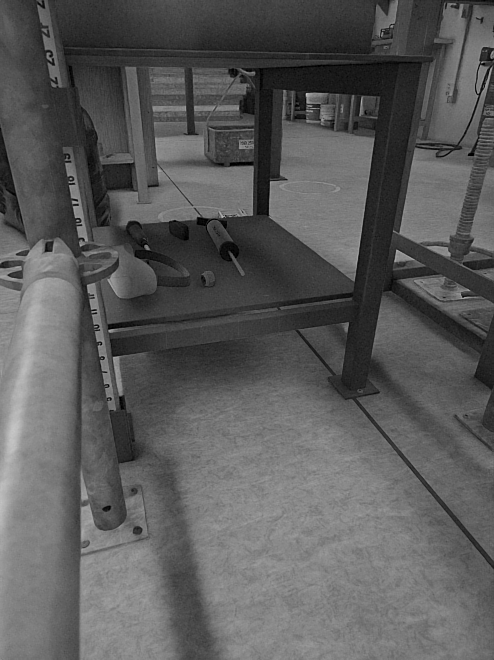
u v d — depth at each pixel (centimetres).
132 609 55.5
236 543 63.5
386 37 443.9
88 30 55.1
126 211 218.9
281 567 60.4
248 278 92.5
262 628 53.7
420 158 370.7
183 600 56.5
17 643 13.6
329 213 218.3
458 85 434.8
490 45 394.8
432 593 57.5
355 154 387.5
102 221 182.9
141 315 77.9
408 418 87.1
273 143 277.9
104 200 184.1
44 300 34.0
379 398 92.5
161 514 67.6
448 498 70.6
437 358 105.9
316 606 56.0
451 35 434.5
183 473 74.6
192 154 380.9
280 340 112.6
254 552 62.3
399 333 116.1
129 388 94.8
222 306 81.2
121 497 63.9
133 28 56.4
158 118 643.6
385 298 134.5
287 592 57.5
